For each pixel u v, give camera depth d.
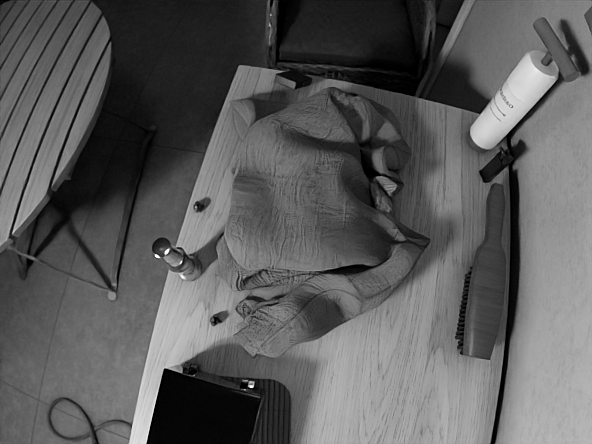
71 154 0.680
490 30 0.666
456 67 0.885
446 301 0.444
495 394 0.403
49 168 0.668
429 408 0.399
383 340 0.427
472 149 0.521
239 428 0.338
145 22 1.770
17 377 1.142
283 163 0.407
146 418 0.384
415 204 0.488
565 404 0.291
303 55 1.089
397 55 1.077
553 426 0.297
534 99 0.377
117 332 1.236
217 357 0.414
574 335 0.311
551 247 0.390
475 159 0.516
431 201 0.490
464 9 0.818
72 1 0.859
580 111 0.358
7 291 1.257
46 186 0.654
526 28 0.506
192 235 0.464
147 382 0.399
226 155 0.504
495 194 0.456
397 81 1.154
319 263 0.377
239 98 0.537
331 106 0.433
